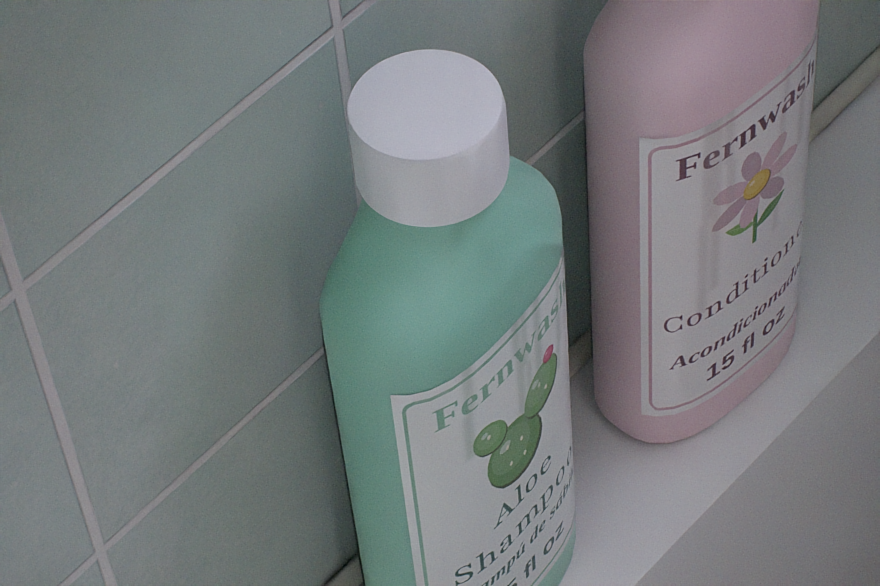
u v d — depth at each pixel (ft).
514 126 2.297
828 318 2.650
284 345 2.168
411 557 2.210
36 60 1.714
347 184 2.117
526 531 2.293
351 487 2.193
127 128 1.835
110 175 1.847
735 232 2.336
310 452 2.302
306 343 2.196
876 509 2.883
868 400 2.710
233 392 2.140
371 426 2.072
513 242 2.012
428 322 1.976
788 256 2.460
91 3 1.730
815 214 2.745
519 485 2.228
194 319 2.035
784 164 2.334
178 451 2.118
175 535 2.184
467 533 2.199
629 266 2.335
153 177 1.891
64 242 1.844
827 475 2.718
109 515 2.082
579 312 2.609
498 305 2.019
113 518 2.090
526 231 2.025
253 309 2.099
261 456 2.234
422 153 1.879
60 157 1.789
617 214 2.290
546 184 2.071
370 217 1.984
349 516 2.428
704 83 2.150
